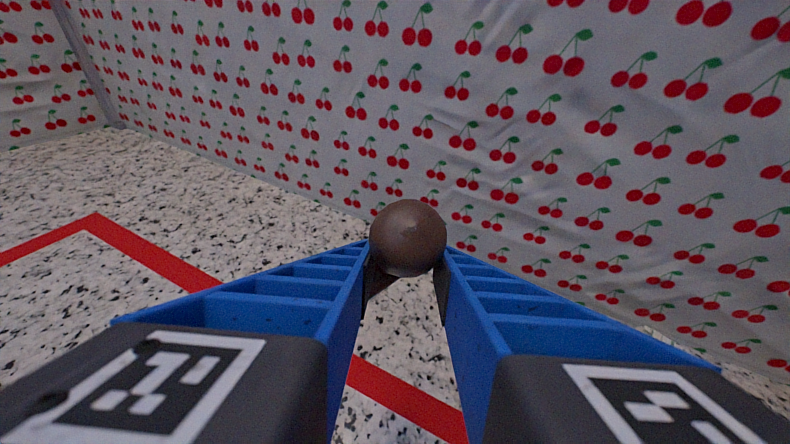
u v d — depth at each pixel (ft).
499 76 1.080
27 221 1.434
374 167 1.557
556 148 1.133
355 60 1.276
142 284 1.240
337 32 1.241
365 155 1.538
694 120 0.916
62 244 1.350
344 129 1.503
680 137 0.954
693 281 1.188
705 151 0.946
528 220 1.352
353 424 0.934
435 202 1.516
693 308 1.250
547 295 0.233
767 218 0.971
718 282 1.149
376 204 1.699
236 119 1.799
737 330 1.221
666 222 1.111
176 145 2.242
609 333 0.181
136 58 1.879
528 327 0.182
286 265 0.255
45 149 1.988
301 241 1.593
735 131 0.888
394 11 1.106
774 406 1.169
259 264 1.421
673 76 0.881
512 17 0.968
